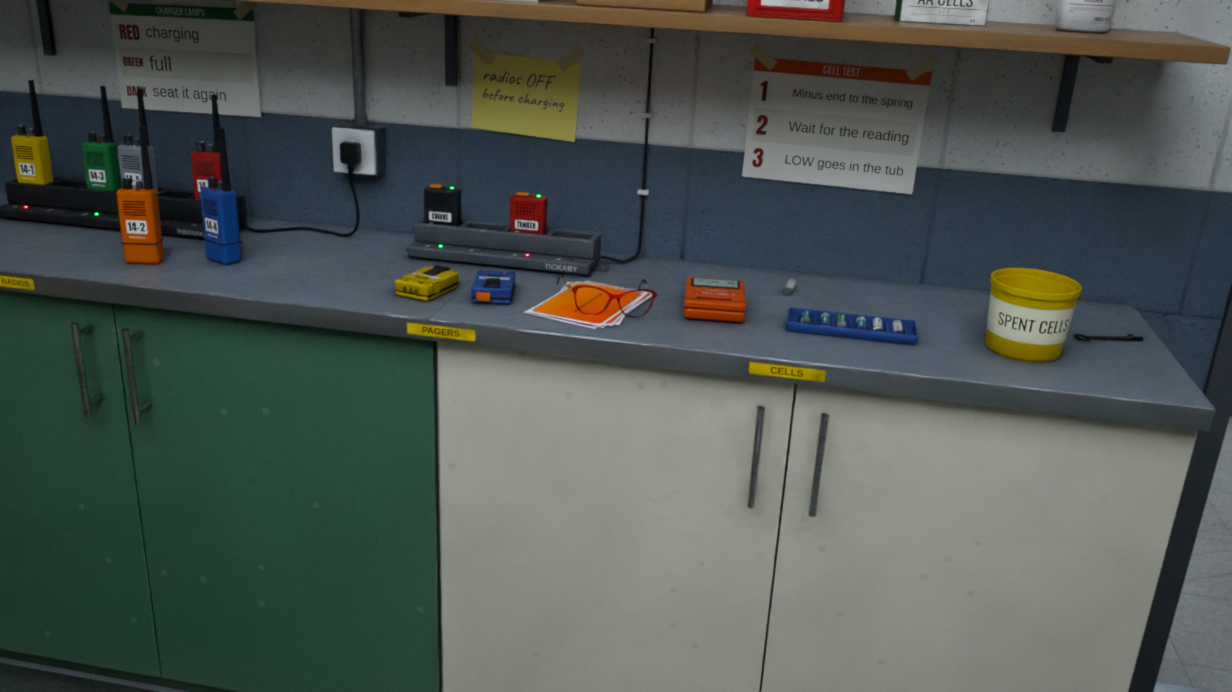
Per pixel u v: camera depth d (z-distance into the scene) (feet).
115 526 6.397
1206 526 9.804
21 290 5.829
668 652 5.935
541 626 6.042
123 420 6.113
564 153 6.528
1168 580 6.679
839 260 6.426
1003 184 6.090
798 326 5.460
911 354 5.259
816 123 6.167
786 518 5.505
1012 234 6.177
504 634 6.112
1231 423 12.021
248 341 5.767
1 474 6.430
